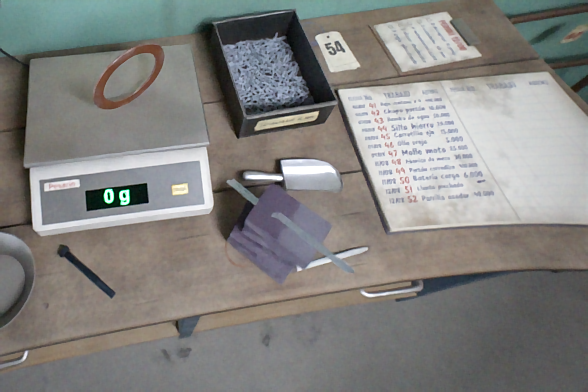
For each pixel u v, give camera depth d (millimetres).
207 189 736
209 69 935
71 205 721
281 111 783
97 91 679
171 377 1403
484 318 1507
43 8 863
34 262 729
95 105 770
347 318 1491
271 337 1460
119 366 1418
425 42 969
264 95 892
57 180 723
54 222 717
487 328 1494
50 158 717
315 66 856
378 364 1429
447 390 1409
